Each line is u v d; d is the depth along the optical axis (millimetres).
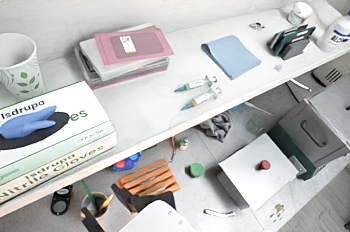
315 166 781
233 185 718
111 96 484
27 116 321
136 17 537
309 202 1781
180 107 509
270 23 779
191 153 823
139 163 762
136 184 696
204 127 853
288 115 799
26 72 370
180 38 631
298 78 1183
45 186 356
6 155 317
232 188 731
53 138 345
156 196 298
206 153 836
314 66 710
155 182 710
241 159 742
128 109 477
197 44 634
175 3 568
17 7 381
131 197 294
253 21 761
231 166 721
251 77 612
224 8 688
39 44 457
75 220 634
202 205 735
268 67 650
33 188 360
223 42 636
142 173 717
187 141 782
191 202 732
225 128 873
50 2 404
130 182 694
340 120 703
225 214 725
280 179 735
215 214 717
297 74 669
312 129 740
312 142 758
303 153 805
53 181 373
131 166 688
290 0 863
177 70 565
